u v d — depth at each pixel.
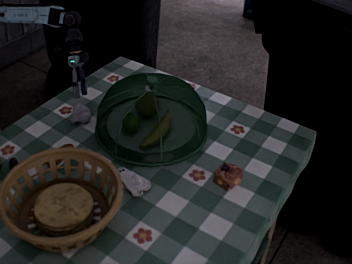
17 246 0.879
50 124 1.242
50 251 0.866
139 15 2.283
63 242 0.799
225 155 1.159
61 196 0.960
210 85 2.967
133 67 1.538
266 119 1.305
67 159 1.026
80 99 1.356
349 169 1.565
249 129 1.260
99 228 0.835
